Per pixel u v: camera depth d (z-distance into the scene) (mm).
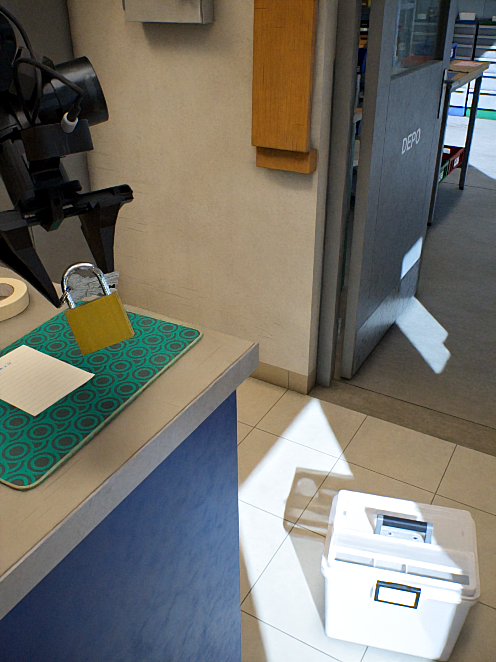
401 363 2569
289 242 2116
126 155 2319
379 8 1797
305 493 1934
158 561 881
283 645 1492
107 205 565
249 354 892
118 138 2302
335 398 2364
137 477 712
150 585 878
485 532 1788
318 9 1721
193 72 2015
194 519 949
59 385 813
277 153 1927
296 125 1820
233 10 1850
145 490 801
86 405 777
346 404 2330
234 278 2312
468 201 4366
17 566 568
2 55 511
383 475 1999
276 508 1881
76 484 661
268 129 1872
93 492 650
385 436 2167
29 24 2038
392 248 2513
